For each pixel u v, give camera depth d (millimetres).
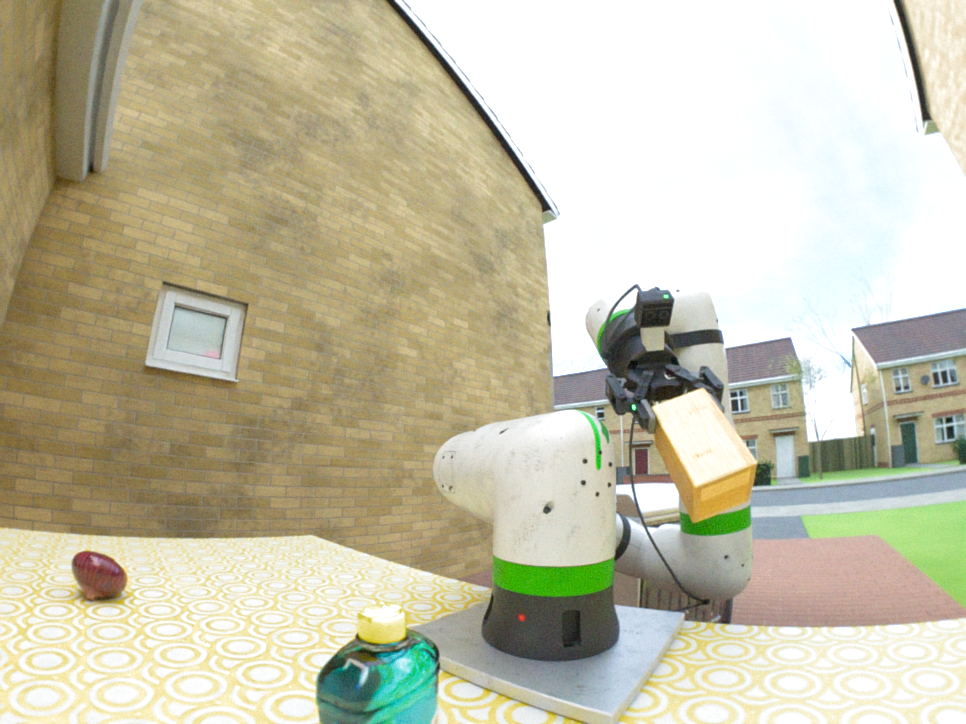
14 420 1372
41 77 837
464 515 3693
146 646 283
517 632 345
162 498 1933
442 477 556
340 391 2936
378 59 3669
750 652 287
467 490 479
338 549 876
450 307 3944
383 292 3356
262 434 2458
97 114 1362
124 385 1862
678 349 586
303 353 2754
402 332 3453
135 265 1949
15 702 128
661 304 426
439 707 266
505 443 424
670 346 506
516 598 361
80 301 1697
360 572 691
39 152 1166
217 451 2225
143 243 1988
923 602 1231
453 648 356
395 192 3607
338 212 3107
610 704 234
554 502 363
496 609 379
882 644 205
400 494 3199
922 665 145
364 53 3524
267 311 2586
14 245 1261
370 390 3134
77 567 334
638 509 603
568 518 357
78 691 176
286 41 2815
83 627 273
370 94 3521
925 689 119
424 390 3548
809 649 254
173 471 2008
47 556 428
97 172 1748
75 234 1669
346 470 2877
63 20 727
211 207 2329
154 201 2038
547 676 291
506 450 414
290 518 2502
